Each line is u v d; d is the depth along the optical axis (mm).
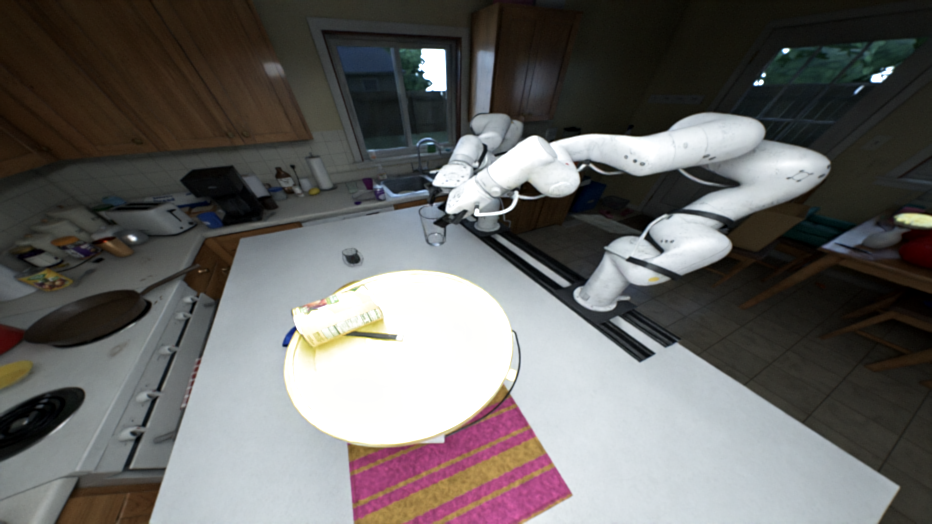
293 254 1137
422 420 273
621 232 2788
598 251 2480
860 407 1260
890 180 1710
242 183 1391
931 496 988
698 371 642
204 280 1235
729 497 446
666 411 565
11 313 862
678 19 2232
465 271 1008
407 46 1655
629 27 2097
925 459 1084
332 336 333
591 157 500
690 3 2159
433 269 1023
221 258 1514
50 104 1014
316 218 1564
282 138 1410
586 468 484
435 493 455
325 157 1846
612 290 699
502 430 537
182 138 1246
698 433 528
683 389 605
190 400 605
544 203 2445
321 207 1593
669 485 461
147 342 754
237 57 1131
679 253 492
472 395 294
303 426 553
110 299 882
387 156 2089
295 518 434
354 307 340
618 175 3275
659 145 398
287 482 475
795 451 500
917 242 1172
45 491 472
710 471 477
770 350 1535
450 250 1140
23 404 597
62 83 991
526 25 1515
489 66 1639
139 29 976
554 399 591
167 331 847
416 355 345
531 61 1673
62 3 876
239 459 506
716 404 575
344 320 332
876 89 1631
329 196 1755
